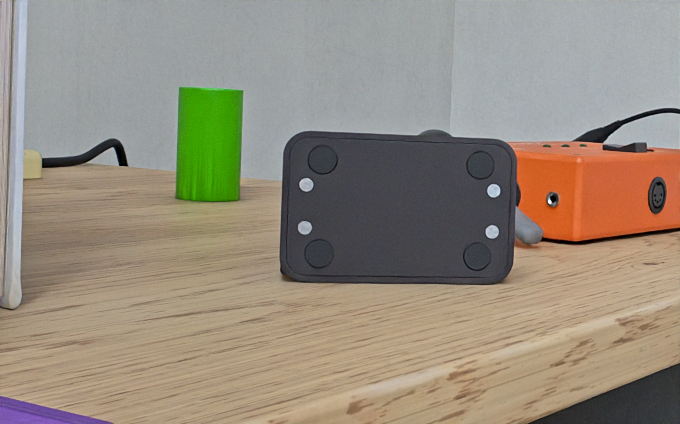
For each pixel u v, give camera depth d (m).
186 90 0.755
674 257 0.614
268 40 1.238
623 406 0.495
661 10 1.414
